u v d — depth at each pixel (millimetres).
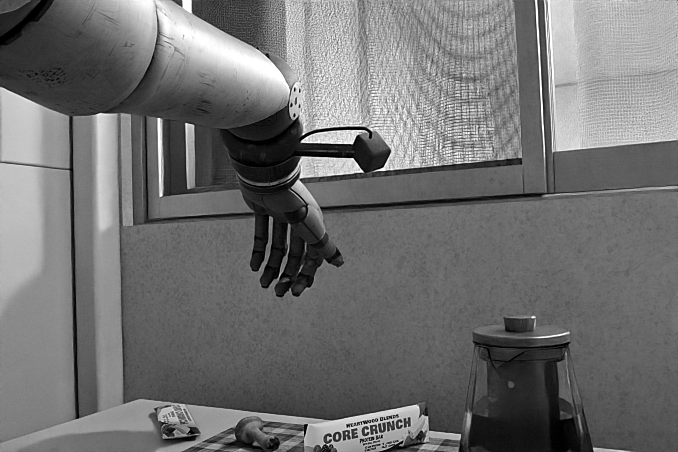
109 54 252
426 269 832
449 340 816
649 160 765
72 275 1062
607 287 729
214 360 990
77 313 1052
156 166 1098
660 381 702
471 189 840
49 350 1014
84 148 1051
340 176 938
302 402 915
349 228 885
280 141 513
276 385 936
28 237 989
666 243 702
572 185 806
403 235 848
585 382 739
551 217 760
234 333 973
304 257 679
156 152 1098
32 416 979
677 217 697
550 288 759
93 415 843
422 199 872
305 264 663
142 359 1060
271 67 452
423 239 834
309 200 594
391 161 900
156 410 820
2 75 231
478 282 800
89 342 1038
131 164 1111
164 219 1146
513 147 821
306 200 586
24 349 972
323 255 640
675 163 751
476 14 847
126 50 260
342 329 887
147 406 885
